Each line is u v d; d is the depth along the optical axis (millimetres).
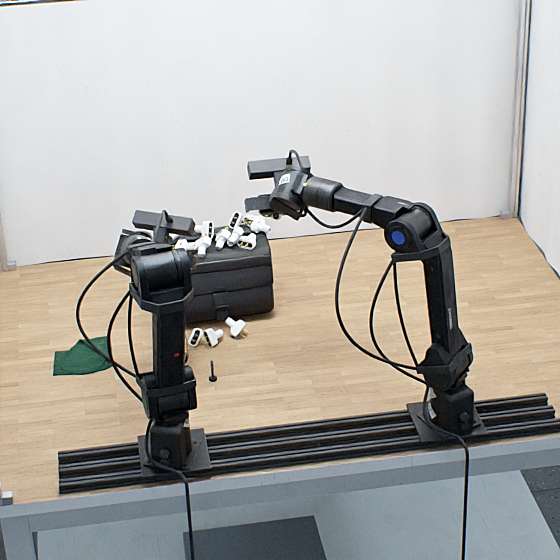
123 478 2539
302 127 3246
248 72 3164
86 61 3084
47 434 2699
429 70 3226
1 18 3005
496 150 3359
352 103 3241
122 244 2561
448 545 3362
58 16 3028
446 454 2618
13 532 2556
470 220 3431
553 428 2649
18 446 2667
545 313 3034
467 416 2595
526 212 3357
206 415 2738
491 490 3541
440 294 2503
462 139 3332
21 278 3245
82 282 3220
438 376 2563
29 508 2523
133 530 3448
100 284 3209
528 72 3245
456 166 3365
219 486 2568
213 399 2785
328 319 3041
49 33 3044
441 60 3219
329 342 2959
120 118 3161
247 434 2645
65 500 2527
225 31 3103
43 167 3193
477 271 3206
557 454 2675
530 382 2803
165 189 3267
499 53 3235
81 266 3287
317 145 3275
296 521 3253
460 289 3137
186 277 2361
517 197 3404
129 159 3216
